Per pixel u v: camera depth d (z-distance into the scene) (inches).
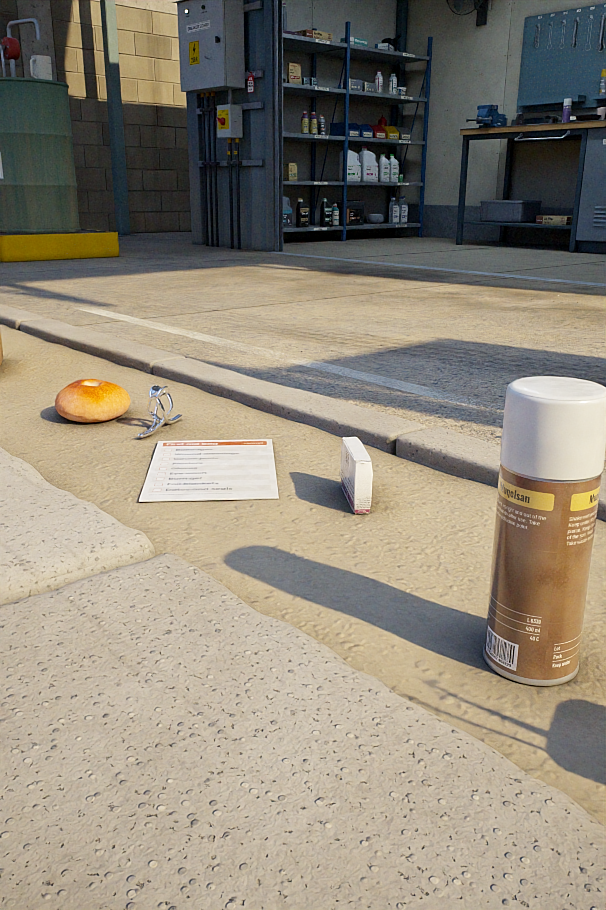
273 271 180.96
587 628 24.34
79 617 21.89
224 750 16.79
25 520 28.01
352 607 25.26
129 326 108.97
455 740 17.24
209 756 16.62
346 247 251.78
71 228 209.66
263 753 16.71
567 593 20.73
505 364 87.29
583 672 22.23
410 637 23.77
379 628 24.12
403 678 21.77
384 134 282.45
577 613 21.15
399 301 134.93
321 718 17.81
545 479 19.82
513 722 20.11
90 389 44.29
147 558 26.64
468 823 14.95
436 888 13.58
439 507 33.42
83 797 15.51
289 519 32.07
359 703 18.35
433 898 13.39
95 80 293.17
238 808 15.25
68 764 16.38
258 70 222.39
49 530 27.21
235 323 112.13
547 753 18.93
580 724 20.12
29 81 193.45
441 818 15.05
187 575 24.30
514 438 20.10
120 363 59.79
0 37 269.29
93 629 21.31
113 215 309.84
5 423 44.79
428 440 39.14
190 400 49.64
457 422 65.60
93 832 14.68
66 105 203.35
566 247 255.92
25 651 20.30
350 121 292.30
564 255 225.85
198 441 41.26
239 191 237.89
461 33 279.25
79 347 64.41
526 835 14.70
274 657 20.09
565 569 20.48
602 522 31.88
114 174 293.81
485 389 76.41
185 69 235.28
